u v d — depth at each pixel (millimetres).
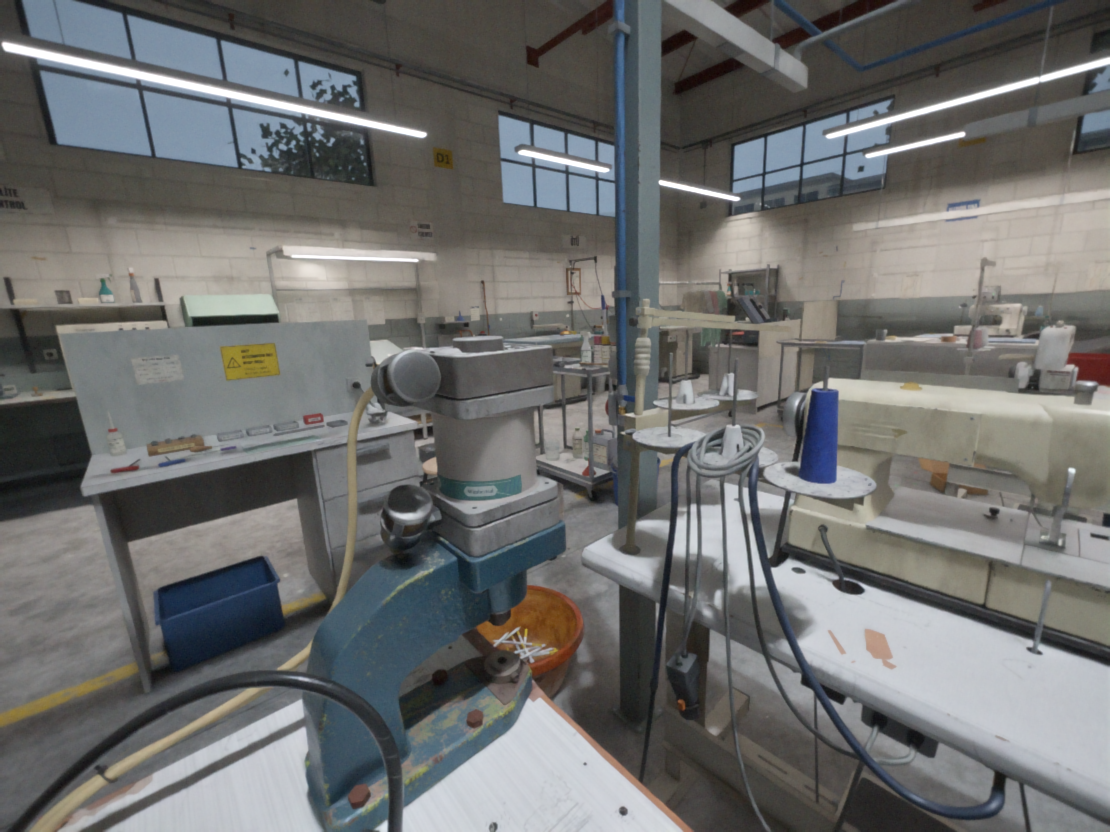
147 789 524
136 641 1618
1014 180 5122
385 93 4874
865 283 6327
